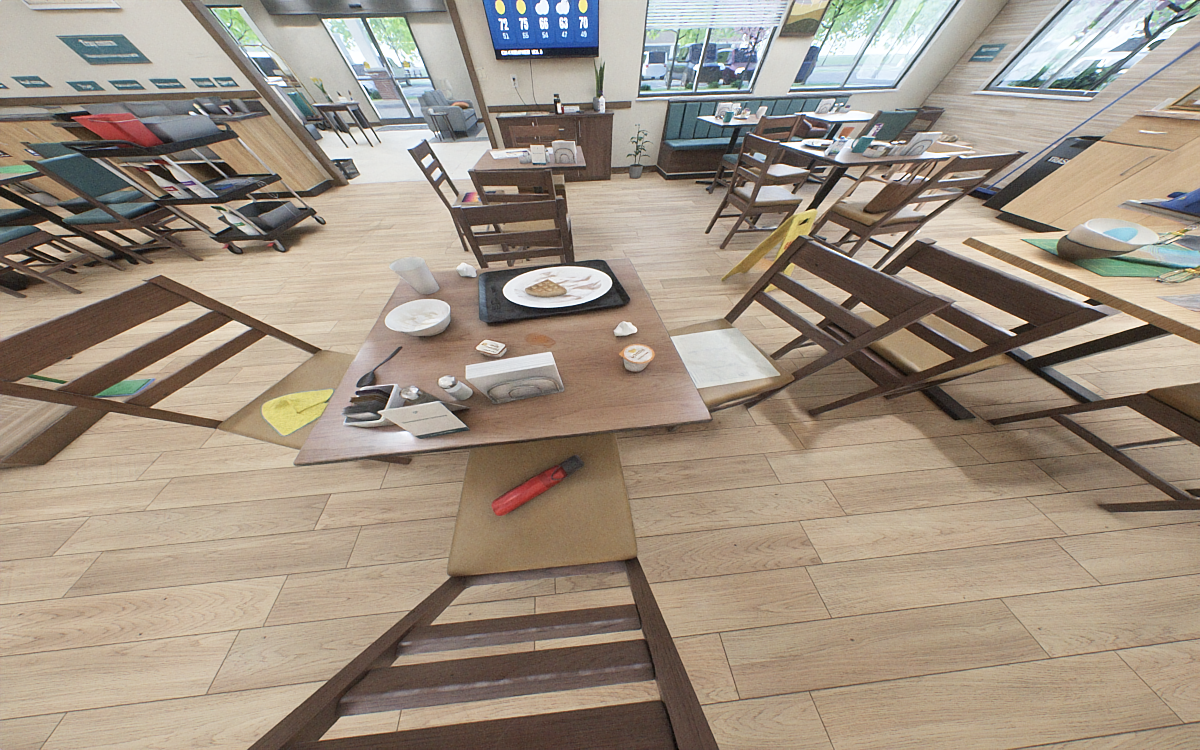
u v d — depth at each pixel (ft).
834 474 3.496
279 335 2.973
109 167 5.878
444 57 21.592
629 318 2.252
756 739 2.149
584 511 2.053
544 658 1.071
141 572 2.943
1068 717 2.192
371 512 3.298
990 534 3.031
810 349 4.991
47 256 7.239
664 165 11.905
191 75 9.010
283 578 2.885
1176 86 6.845
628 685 2.347
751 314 5.703
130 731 2.232
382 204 10.708
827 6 8.820
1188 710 2.205
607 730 0.771
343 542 3.094
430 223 9.326
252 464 3.728
